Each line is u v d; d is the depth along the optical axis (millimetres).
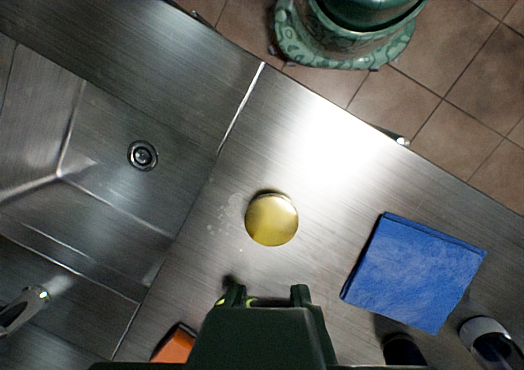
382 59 903
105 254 523
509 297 407
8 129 460
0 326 409
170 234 655
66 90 534
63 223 534
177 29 337
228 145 375
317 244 408
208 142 376
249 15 1130
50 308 492
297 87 345
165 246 623
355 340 455
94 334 502
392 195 376
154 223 650
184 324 476
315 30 711
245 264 429
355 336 452
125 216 640
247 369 57
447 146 1216
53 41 354
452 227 382
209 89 355
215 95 356
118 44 348
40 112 503
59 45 355
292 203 367
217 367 57
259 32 1146
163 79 356
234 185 391
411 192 372
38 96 481
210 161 592
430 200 373
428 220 382
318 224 398
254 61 340
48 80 483
